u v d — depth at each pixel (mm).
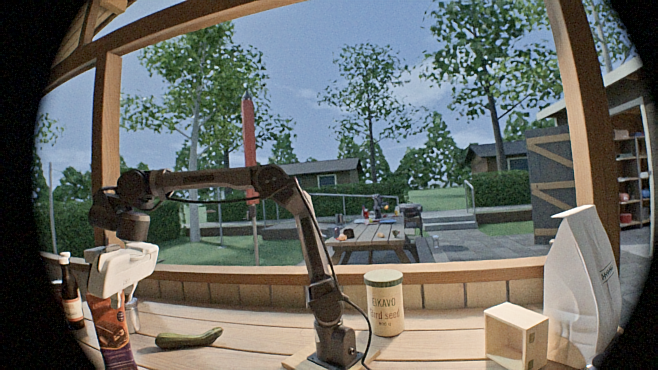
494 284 790
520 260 799
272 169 531
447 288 817
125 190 491
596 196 706
